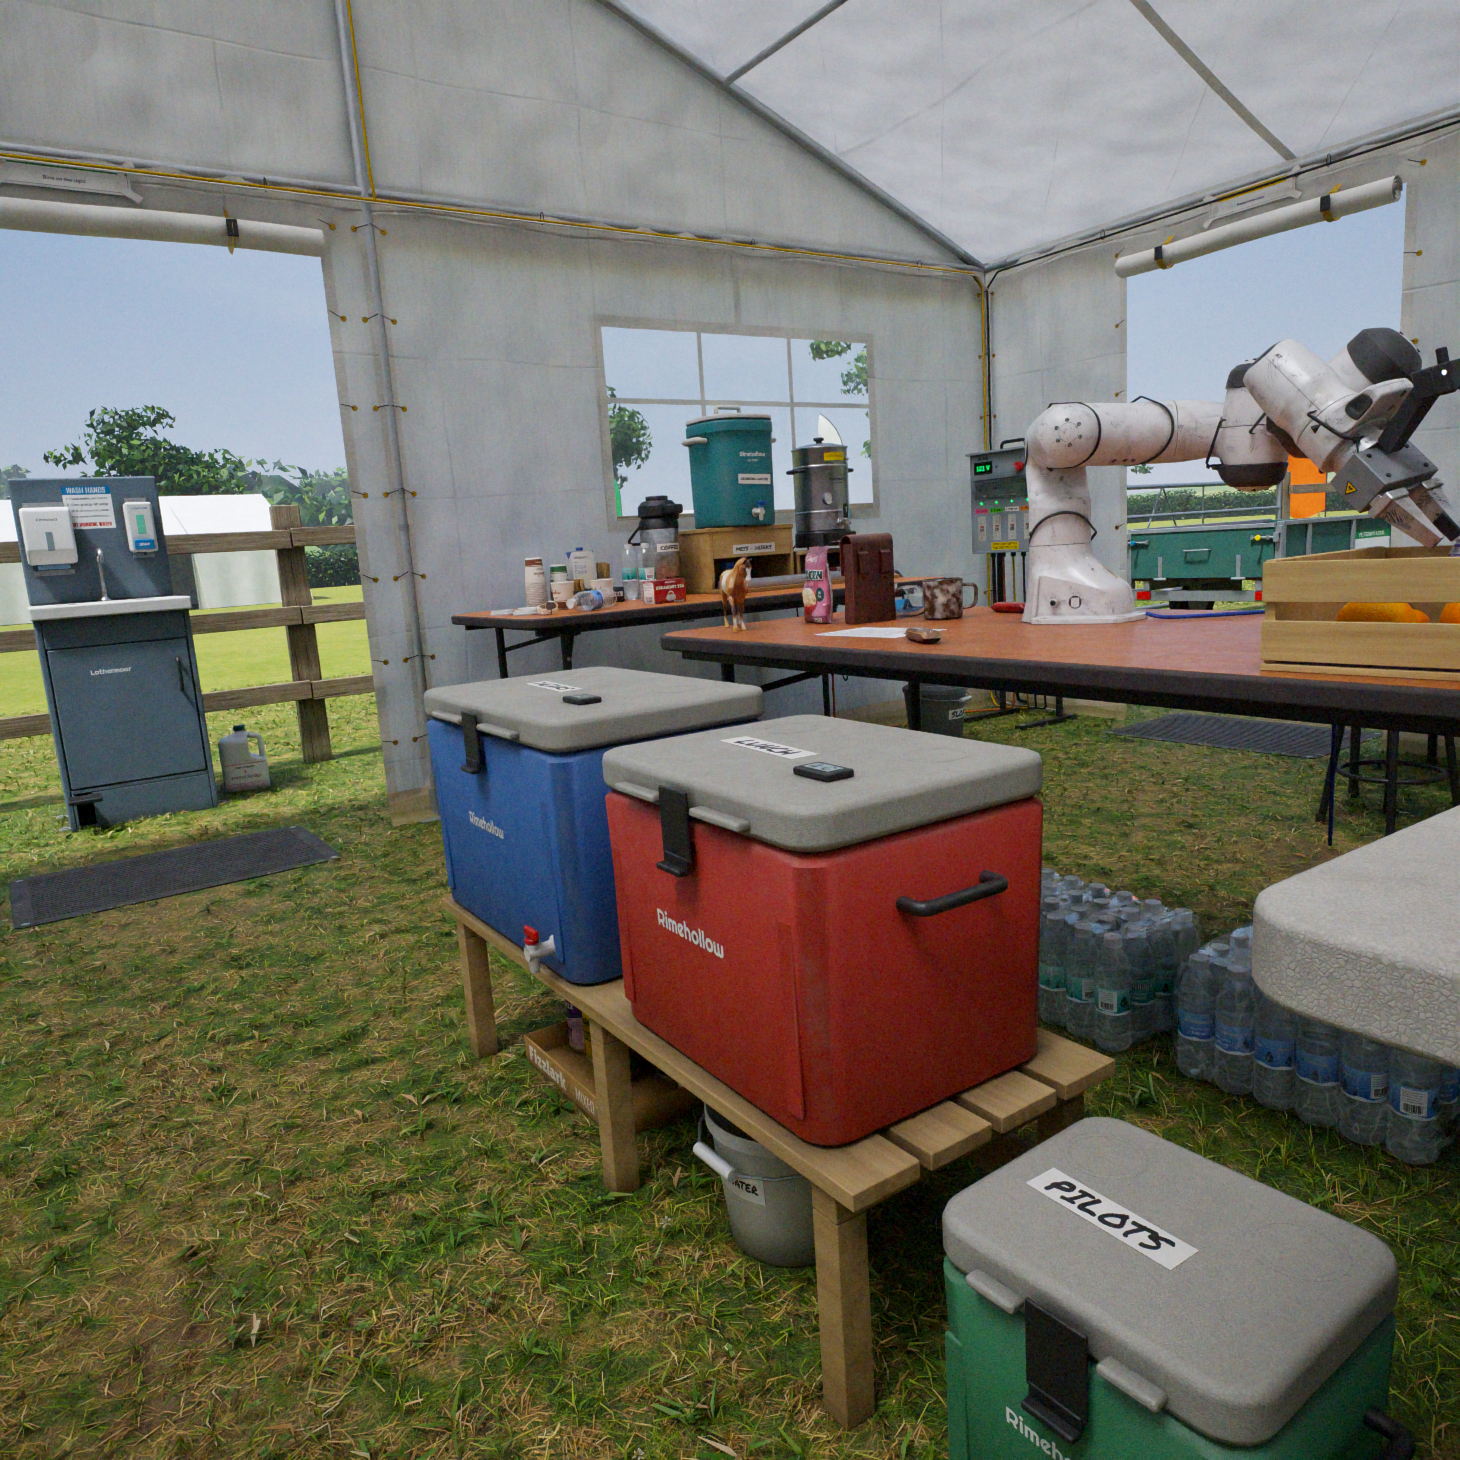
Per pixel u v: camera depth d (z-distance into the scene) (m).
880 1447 1.074
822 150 4.509
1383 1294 0.853
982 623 2.013
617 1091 1.494
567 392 3.977
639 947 1.345
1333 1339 0.805
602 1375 1.171
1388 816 2.840
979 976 1.154
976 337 5.146
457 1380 1.199
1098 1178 1.005
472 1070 1.926
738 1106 1.176
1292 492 9.731
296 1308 1.334
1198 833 3.009
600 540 4.125
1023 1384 0.912
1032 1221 0.950
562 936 1.525
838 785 1.082
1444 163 3.493
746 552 4.042
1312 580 1.138
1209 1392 0.760
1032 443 1.873
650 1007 1.349
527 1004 2.194
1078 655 1.440
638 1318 1.277
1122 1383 0.801
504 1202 1.525
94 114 3.098
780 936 1.054
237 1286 1.382
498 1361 1.223
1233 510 9.319
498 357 3.814
